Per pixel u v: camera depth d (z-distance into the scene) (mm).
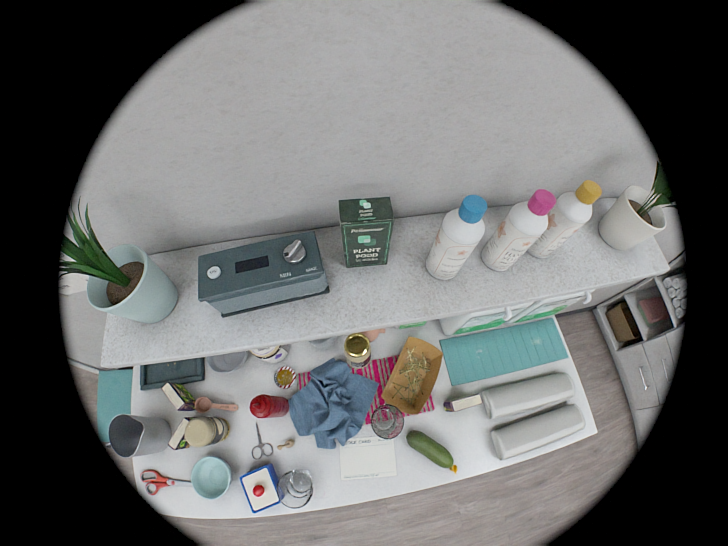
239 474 665
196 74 226
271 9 191
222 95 253
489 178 446
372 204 357
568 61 265
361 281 441
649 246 497
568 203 368
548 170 447
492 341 839
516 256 409
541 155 412
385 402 756
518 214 356
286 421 729
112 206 339
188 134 282
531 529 1284
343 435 683
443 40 242
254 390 761
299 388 764
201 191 361
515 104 321
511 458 700
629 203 414
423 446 673
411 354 805
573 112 338
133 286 348
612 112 337
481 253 465
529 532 1276
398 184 425
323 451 701
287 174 368
